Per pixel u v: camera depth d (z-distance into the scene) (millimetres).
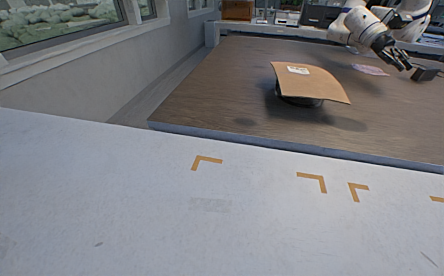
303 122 478
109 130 423
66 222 249
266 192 301
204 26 3729
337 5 1765
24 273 195
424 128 472
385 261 214
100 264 210
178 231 249
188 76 708
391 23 541
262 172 334
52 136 403
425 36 2311
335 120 490
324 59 964
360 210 272
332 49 1176
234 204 284
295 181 318
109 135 408
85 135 407
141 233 244
